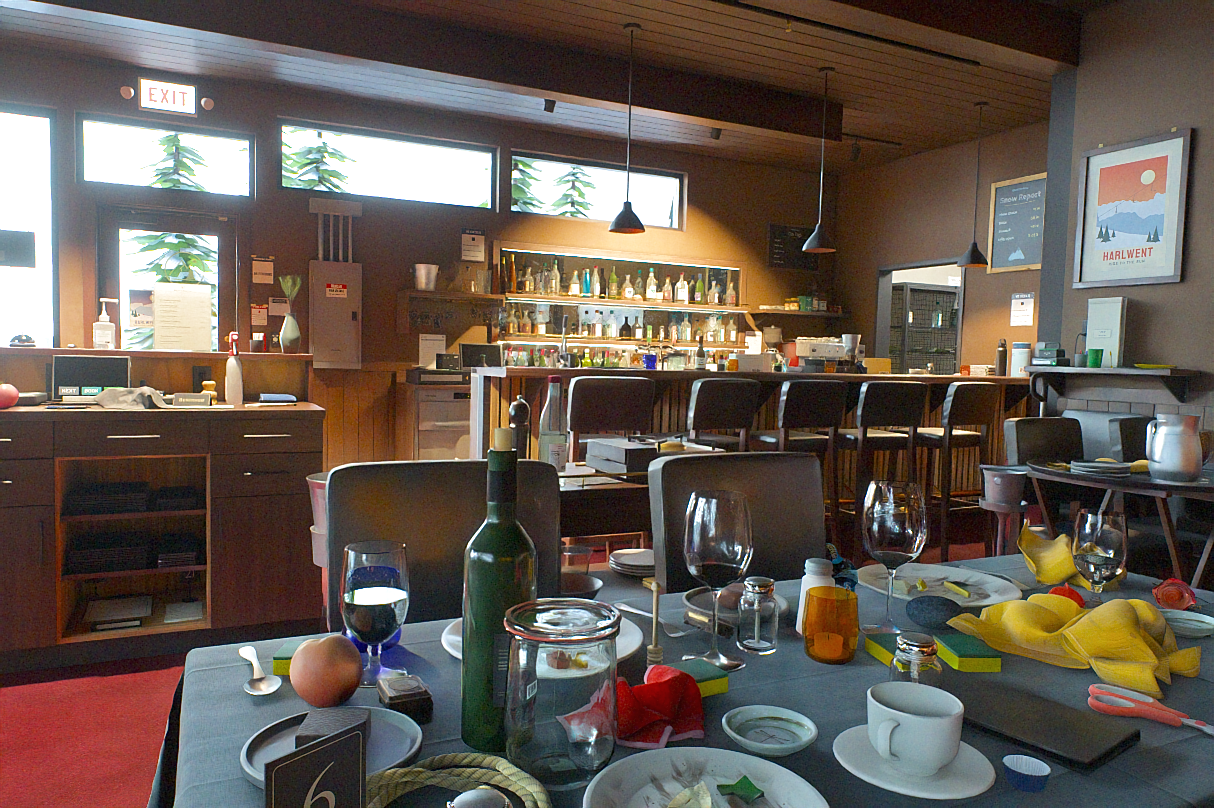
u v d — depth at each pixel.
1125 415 4.272
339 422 6.649
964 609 1.369
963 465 6.423
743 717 0.895
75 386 3.114
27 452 2.829
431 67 4.916
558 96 5.343
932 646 0.900
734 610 1.291
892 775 0.790
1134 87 4.315
